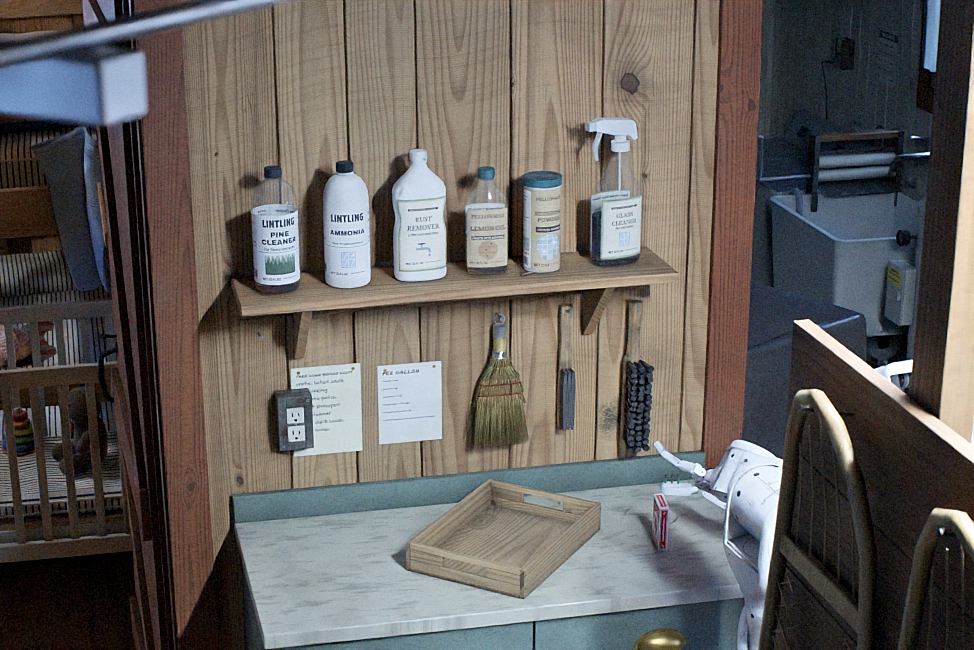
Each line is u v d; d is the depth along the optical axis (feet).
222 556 11.809
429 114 10.949
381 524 11.567
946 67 5.012
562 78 10.988
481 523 11.465
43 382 14.930
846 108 21.727
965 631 4.905
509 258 11.289
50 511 15.567
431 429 11.689
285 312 10.601
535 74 10.955
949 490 5.085
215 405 11.423
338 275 10.770
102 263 16.063
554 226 10.872
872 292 18.094
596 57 10.972
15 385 14.904
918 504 5.294
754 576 8.233
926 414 5.282
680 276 11.574
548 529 11.338
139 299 11.538
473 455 11.814
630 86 11.069
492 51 10.865
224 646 12.051
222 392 11.398
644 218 11.395
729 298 11.615
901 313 17.198
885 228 19.841
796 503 6.259
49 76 1.855
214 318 11.215
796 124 22.215
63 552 15.507
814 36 22.441
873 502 5.615
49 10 22.137
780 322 17.410
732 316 11.665
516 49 10.881
